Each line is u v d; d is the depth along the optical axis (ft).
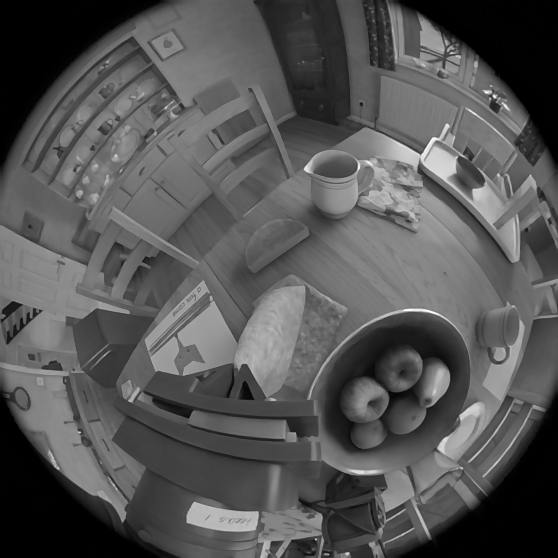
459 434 0.395
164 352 1.198
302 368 0.910
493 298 0.602
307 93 3.854
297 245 1.129
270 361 0.501
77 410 1.248
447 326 0.519
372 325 0.643
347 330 0.916
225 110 1.264
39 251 1.448
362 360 0.807
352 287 0.970
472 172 0.721
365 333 0.689
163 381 0.214
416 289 0.852
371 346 0.787
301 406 0.167
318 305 0.963
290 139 5.021
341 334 0.919
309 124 5.111
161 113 2.121
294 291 0.858
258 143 5.401
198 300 1.221
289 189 1.274
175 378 0.222
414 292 0.852
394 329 0.724
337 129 4.675
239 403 0.180
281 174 4.563
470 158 1.784
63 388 1.519
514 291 0.488
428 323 0.596
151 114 2.426
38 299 1.754
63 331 5.917
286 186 1.291
